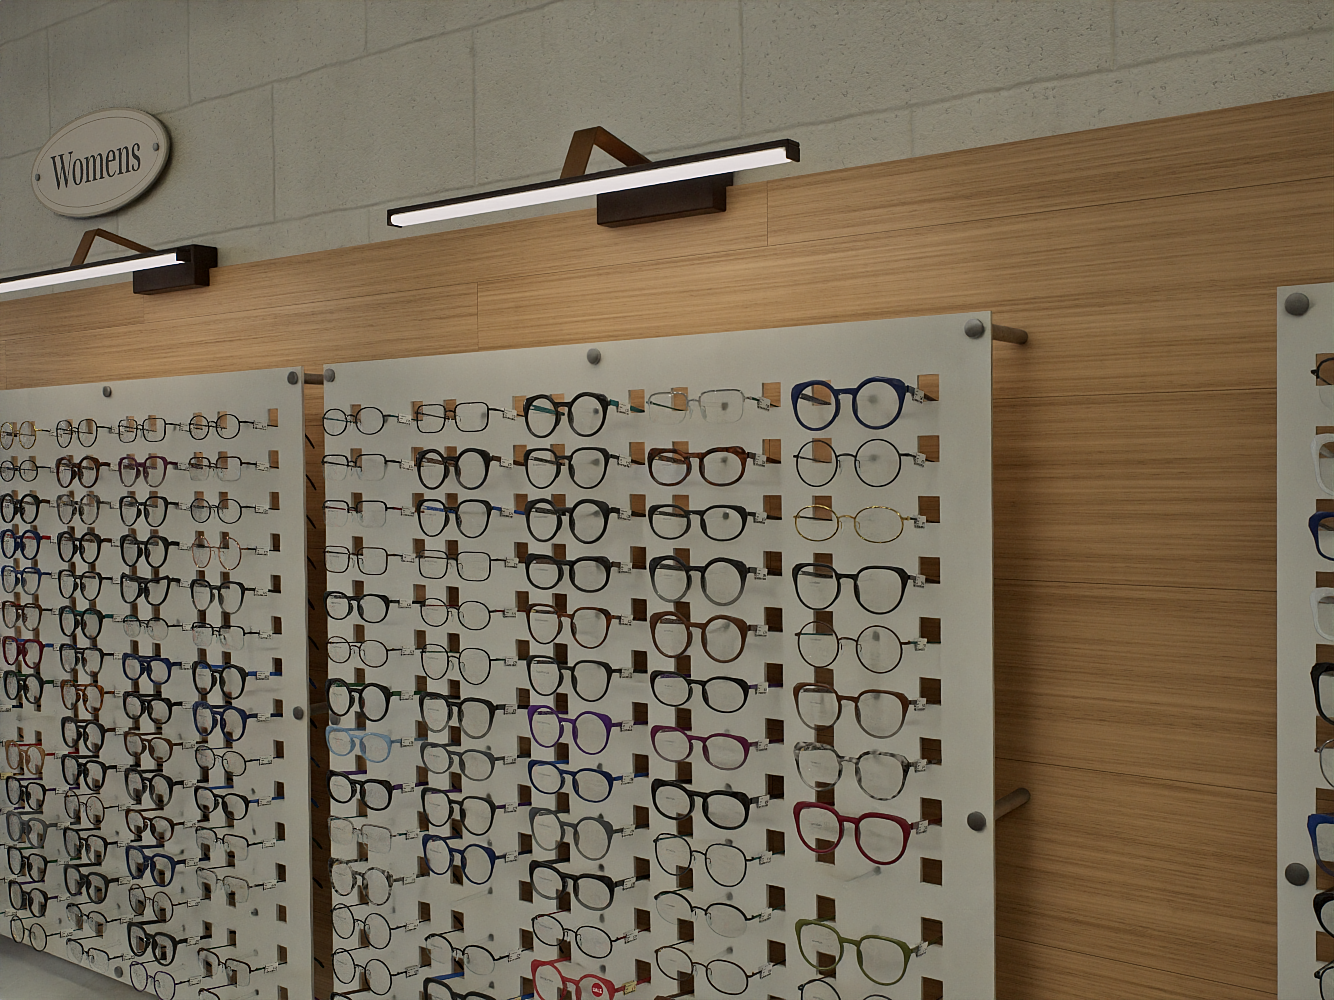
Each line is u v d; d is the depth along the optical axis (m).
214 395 2.016
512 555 1.661
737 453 1.387
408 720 1.780
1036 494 1.383
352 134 2.023
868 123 1.507
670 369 1.510
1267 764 1.256
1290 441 1.122
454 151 1.896
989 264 1.407
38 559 2.328
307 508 2.079
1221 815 1.282
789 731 1.428
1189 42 1.299
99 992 2.311
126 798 2.183
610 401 1.496
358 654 1.836
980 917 1.303
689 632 1.428
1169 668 1.307
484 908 1.704
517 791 1.665
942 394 1.314
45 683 2.225
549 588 1.544
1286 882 1.132
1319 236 1.219
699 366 1.486
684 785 1.512
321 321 2.048
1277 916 1.254
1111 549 1.338
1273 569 1.249
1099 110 1.353
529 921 1.658
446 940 1.660
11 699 2.274
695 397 1.490
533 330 1.791
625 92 1.712
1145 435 1.316
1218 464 1.276
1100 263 1.338
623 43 1.712
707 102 1.637
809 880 1.417
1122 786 1.337
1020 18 1.400
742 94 1.606
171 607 2.095
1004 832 1.413
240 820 2.003
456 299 1.875
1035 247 1.377
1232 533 1.270
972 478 1.297
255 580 1.968
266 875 1.969
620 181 1.449
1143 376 1.316
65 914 2.304
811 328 1.400
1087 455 1.350
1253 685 1.262
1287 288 1.120
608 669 1.498
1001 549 1.407
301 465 1.899
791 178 1.548
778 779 1.578
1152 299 1.309
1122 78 1.338
